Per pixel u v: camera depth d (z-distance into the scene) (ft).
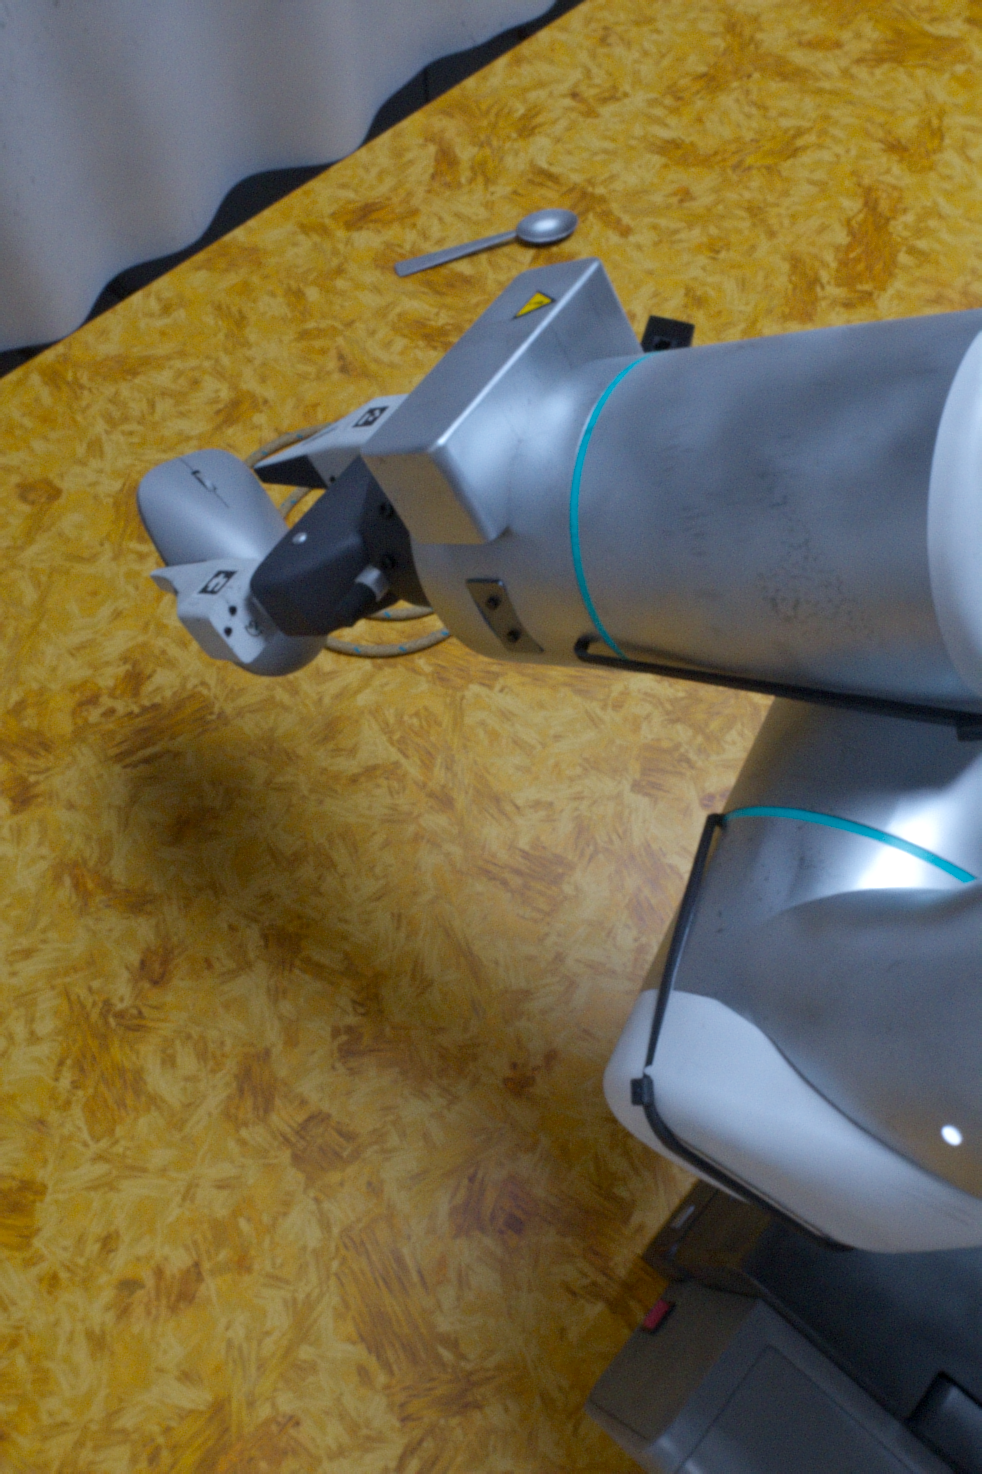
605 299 1.344
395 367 2.914
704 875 1.274
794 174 3.170
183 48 2.775
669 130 3.236
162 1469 1.986
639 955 2.328
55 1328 2.069
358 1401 2.024
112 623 2.627
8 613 2.637
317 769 2.487
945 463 0.968
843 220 3.104
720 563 1.116
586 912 2.363
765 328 2.961
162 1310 2.079
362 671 2.579
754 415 1.093
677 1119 1.140
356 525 1.554
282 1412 2.017
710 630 1.168
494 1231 2.129
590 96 3.288
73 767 2.489
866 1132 1.057
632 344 1.382
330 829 2.433
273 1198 2.151
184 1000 2.294
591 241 3.077
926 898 1.075
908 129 3.234
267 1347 2.056
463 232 3.090
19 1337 2.064
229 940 2.341
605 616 1.245
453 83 4.048
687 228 3.095
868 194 3.140
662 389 1.185
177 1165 2.174
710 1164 1.182
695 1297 1.873
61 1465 1.989
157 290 3.011
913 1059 0.992
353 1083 2.231
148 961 2.324
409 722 2.530
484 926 2.351
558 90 3.298
